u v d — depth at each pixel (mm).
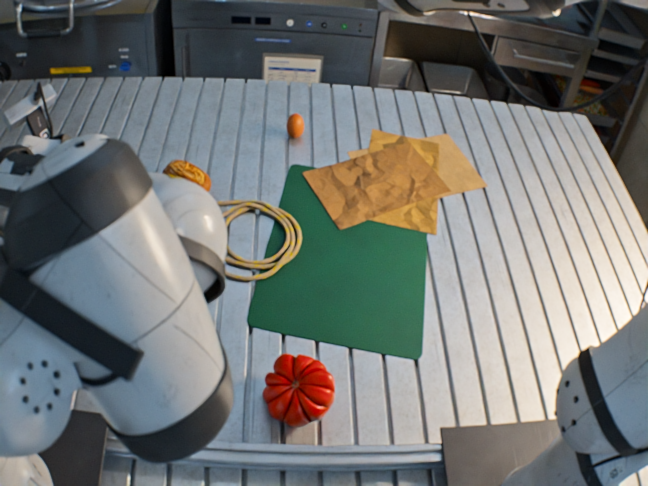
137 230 320
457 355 978
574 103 2546
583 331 1034
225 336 960
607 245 1208
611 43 2406
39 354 310
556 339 1017
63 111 1342
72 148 316
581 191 1334
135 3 1815
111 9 1779
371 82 2233
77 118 1326
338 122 1398
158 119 1344
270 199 1193
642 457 534
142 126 1321
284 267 1073
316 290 1044
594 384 470
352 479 810
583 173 1382
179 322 339
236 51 2003
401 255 1122
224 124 1351
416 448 821
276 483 795
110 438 779
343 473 816
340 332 988
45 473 697
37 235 292
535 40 2099
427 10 590
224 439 834
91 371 323
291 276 1060
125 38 1823
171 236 350
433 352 978
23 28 1742
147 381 328
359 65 2066
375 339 985
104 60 1874
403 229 1171
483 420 893
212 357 368
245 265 1059
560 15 2139
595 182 1363
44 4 1757
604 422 455
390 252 1124
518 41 2104
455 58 2936
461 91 2919
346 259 1101
